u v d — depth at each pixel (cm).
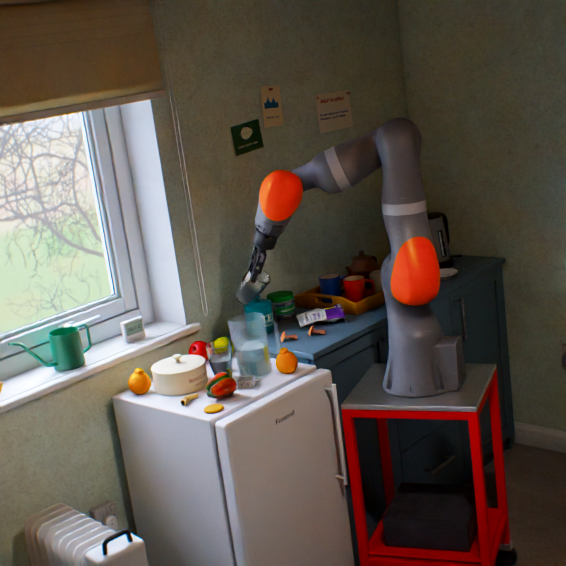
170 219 329.3
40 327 314.4
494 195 408.3
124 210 334.7
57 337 303.0
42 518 285.0
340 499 317.2
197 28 332.4
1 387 291.0
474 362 397.8
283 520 296.9
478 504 298.0
